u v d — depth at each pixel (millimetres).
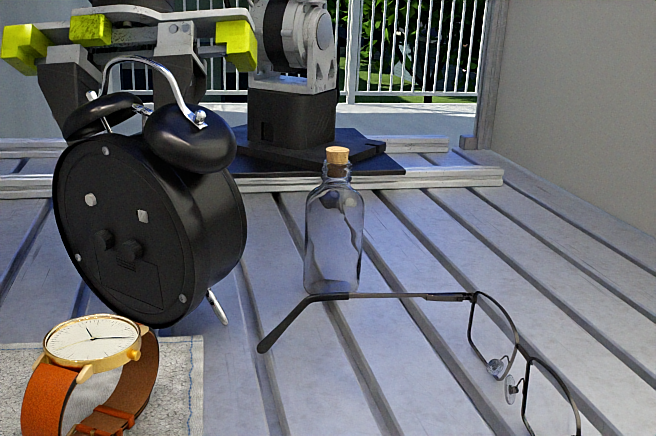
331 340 386
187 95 407
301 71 707
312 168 645
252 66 434
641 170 591
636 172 598
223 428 305
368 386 359
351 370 356
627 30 602
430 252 547
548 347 389
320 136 706
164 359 351
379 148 721
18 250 492
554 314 430
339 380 347
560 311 434
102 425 288
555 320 422
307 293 444
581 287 472
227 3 647
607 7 629
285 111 674
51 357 258
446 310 429
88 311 405
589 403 337
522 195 685
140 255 361
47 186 606
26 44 414
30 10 2056
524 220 609
